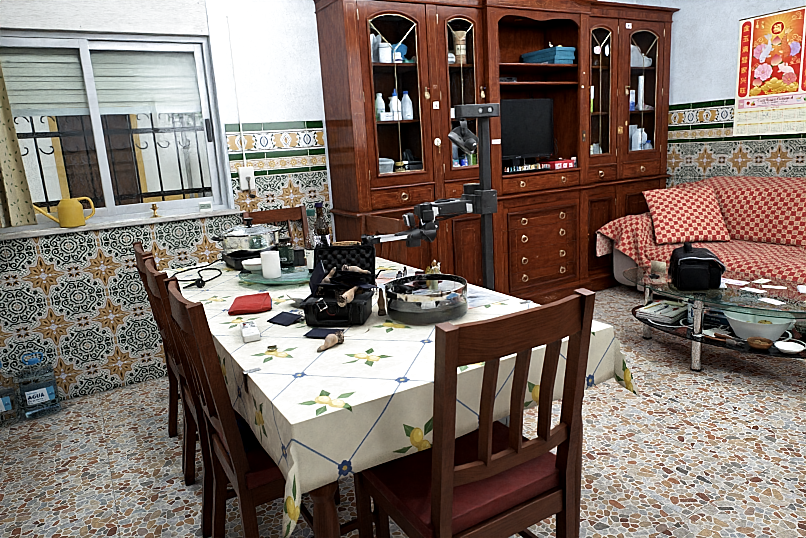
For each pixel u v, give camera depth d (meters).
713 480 2.081
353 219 3.554
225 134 3.395
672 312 3.245
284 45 3.492
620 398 2.764
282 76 3.514
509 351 1.142
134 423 2.829
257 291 2.203
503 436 1.573
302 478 1.131
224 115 3.376
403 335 1.588
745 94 4.291
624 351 3.348
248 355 1.508
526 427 2.546
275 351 1.525
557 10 3.942
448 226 3.820
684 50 4.660
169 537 1.959
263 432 1.297
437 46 3.567
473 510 1.275
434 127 3.644
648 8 4.426
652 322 3.232
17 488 2.319
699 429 2.436
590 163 4.408
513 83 3.898
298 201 3.676
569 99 4.368
